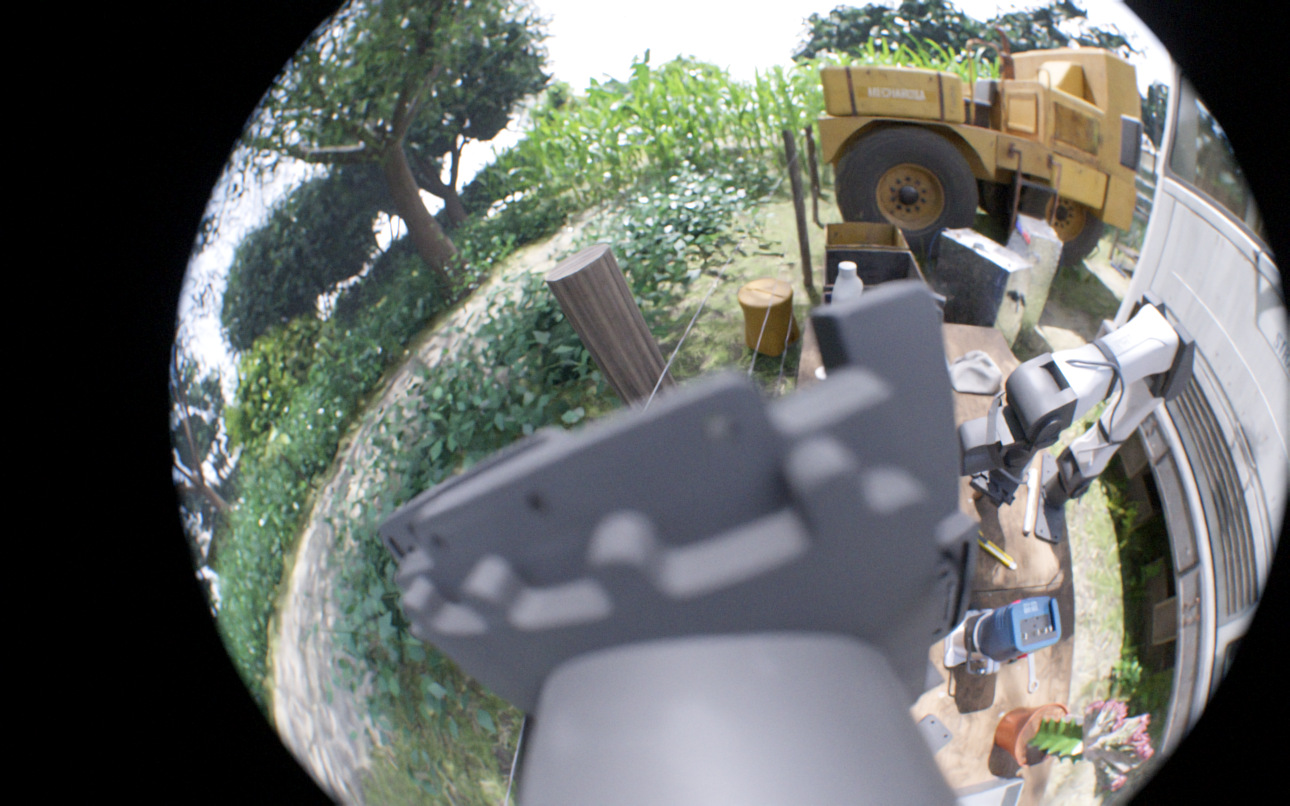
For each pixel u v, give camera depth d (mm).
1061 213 1799
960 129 1437
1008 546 403
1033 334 1744
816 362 800
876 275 1802
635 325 354
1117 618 500
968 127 1392
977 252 1101
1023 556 380
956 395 638
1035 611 207
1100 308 1726
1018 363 1621
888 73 1321
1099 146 831
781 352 2119
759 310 1876
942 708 270
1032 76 1163
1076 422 1227
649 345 388
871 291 51
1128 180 780
